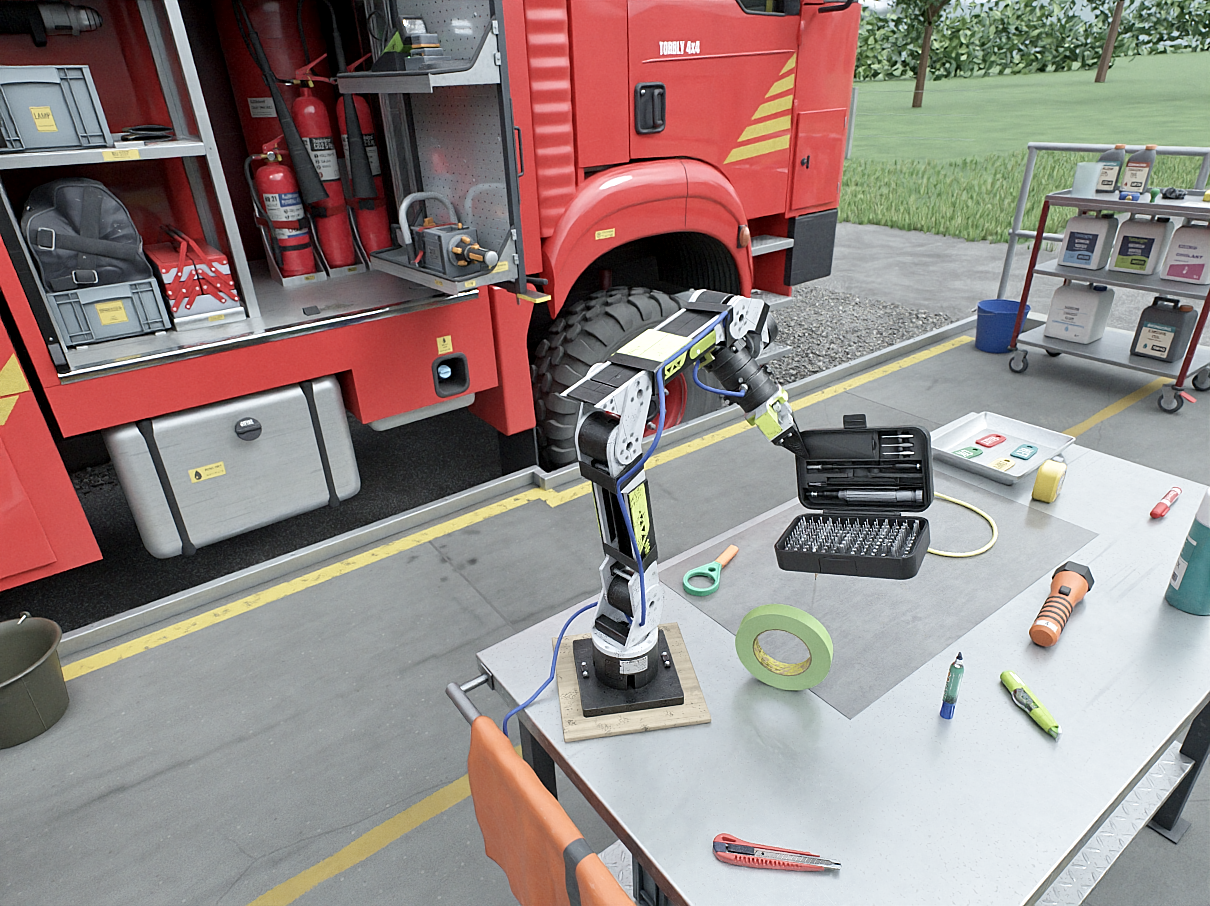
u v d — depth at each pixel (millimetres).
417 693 2175
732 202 3528
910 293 7415
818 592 1253
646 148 3209
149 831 1814
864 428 986
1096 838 1470
